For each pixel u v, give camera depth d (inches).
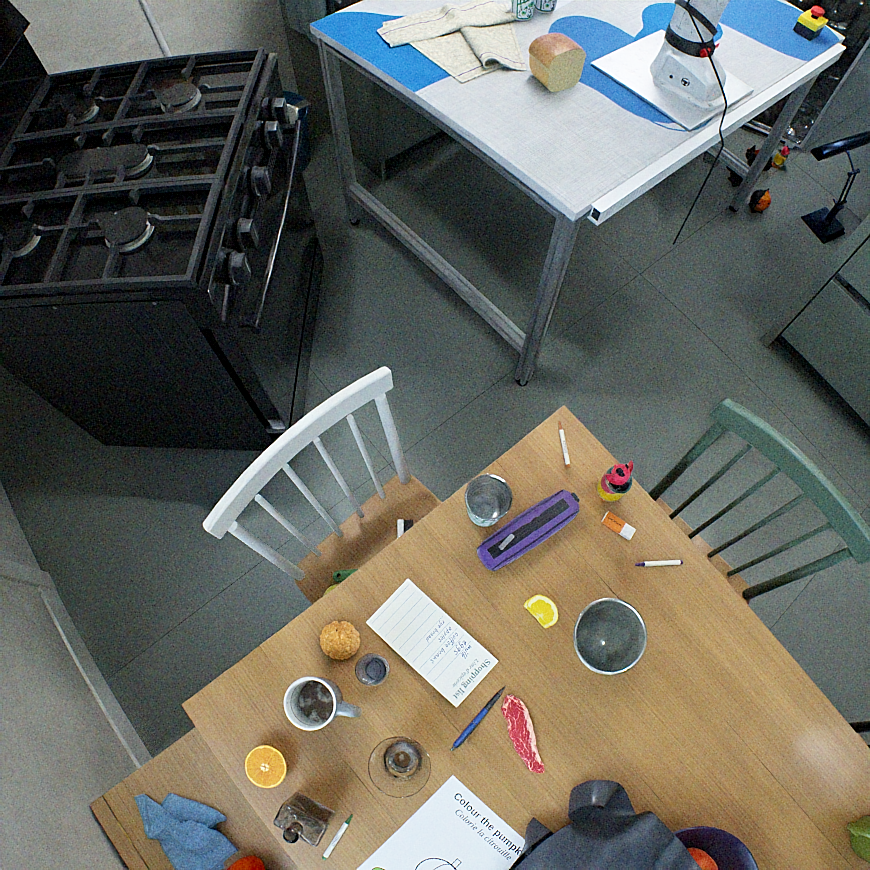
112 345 49.57
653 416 77.03
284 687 38.07
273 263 52.16
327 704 37.43
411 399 78.11
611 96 52.33
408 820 34.87
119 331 47.40
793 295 84.45
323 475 74.45
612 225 88.81
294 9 71.22
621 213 89.77
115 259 42.58
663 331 81.78
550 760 36.21
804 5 73.65
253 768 34.99
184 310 44.49
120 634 67.09
